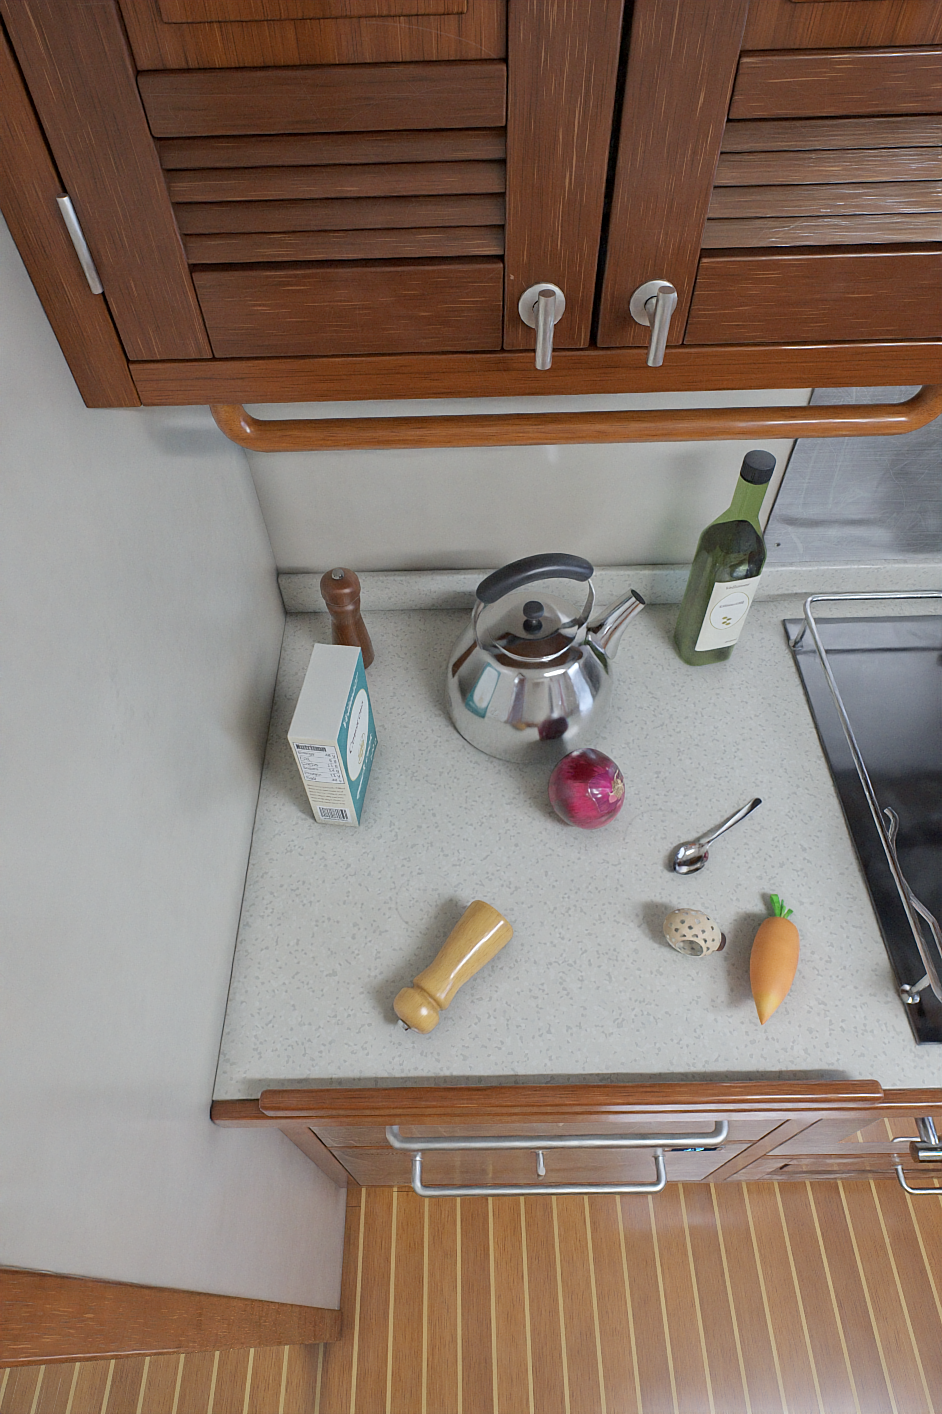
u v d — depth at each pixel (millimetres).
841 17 385
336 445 585
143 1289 583
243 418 574
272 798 942
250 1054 780
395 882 878
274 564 1049
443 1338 1370
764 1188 1485
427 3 377
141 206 441
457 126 414
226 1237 792
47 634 483
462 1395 1327
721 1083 724
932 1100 741
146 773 624
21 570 456
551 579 1063
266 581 1006
